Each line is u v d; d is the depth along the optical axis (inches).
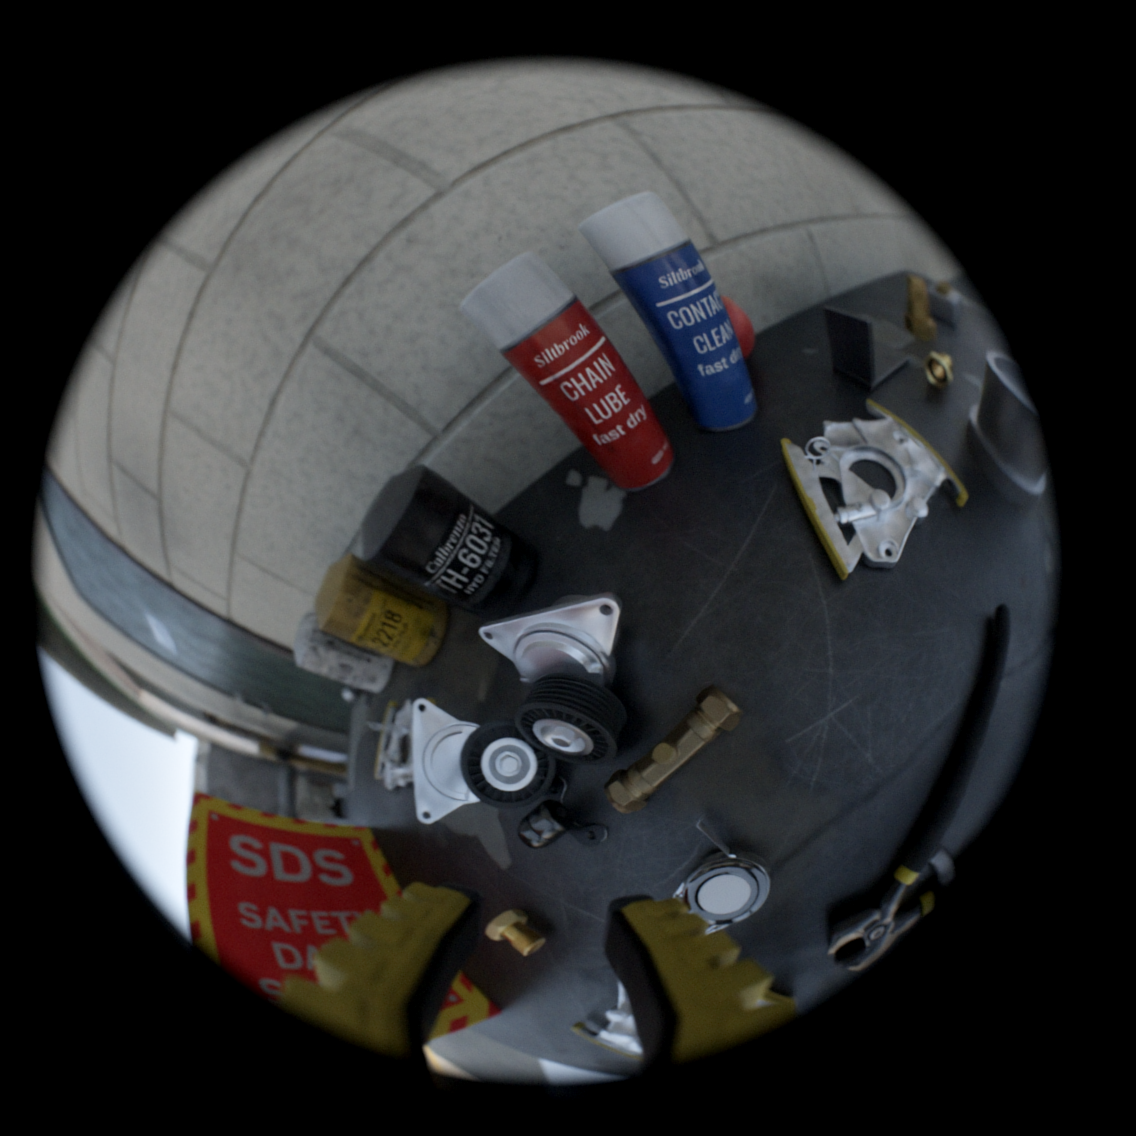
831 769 2.94
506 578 9.97
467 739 6.81
